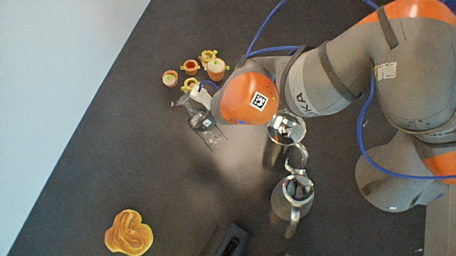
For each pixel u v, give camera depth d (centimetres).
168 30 147.3
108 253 104.0
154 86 133.5
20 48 87.9
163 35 145.9
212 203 111.5
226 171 116.8
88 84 125.4
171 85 131.4
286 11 152.4
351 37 57.9
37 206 110.9
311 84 61.5
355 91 61.8
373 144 121.1
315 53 62.5
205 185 114.4
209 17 150.8
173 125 125.3
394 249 103.8
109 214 109.8
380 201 107.6
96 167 117.6
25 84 93.4
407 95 47.7
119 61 139.5
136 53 141.4
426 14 48.7
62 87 110.5
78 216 109.4
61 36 103.0
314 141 121.9
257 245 105.1
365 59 57.4
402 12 51.4
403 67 47.9
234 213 109.9
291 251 104.1
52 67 102.9
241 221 108.7
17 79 89.9
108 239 102.3
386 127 124.3
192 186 114.3
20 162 99.7
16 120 93.6
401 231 106.4
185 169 117.2
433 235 174.8
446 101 46.1
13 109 91.4
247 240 99.2
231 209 110.6
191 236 106.5
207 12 152.2
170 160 118.8
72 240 105.8
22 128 96.9
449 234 174.9
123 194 113.0
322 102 62.0
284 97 66.7
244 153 119.9
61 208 110.6
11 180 97.7
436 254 170.2
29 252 103.8
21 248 104.4
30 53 92.1
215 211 110.3
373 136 122.6
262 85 76.0
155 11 152.9
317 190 113.3
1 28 80.1
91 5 113.5
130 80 134.9
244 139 122.4
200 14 151.7
